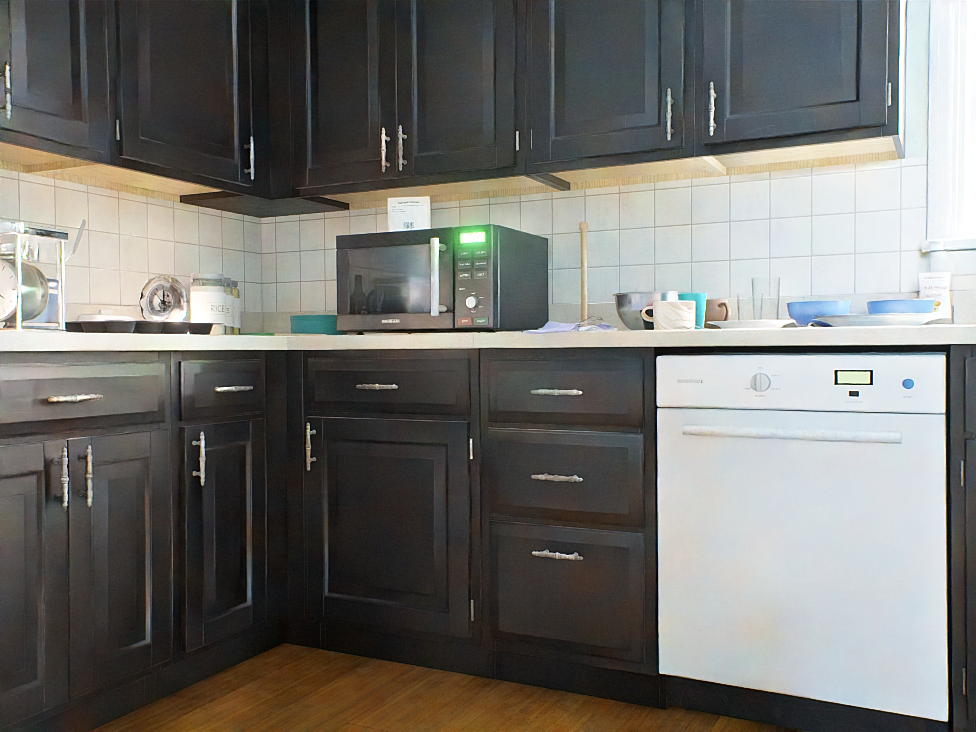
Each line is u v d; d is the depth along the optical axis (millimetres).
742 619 2046
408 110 2750
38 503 1912
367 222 3211
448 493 2373
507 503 2298
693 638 2096
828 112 2220
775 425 2006
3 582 1840
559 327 2375
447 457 2373
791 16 2257
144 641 2160
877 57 2171
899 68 2169
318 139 2904
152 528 2171
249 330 3343
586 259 2727
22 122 2201
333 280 3283
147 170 2560
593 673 2304
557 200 2887
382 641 2586
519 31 2603
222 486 2379
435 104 2710
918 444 1881
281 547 2615
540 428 2276
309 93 2920
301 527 2616
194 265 3127
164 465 2202
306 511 2605
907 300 2193
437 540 2394
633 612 2158
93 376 2023
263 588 2518
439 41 2700
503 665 2418
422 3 2726
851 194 2501
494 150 2623
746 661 2044
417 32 2740
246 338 2436
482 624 2359
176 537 2264
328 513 2556
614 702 2269
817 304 2225
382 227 3184
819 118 2230
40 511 1913
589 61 2493
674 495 2110
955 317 2379
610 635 2182
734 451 2047
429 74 2717
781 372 1993
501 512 2313
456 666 2479
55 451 1939
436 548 2395
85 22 2360
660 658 2132
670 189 2724
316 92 2905
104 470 2057
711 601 2076
